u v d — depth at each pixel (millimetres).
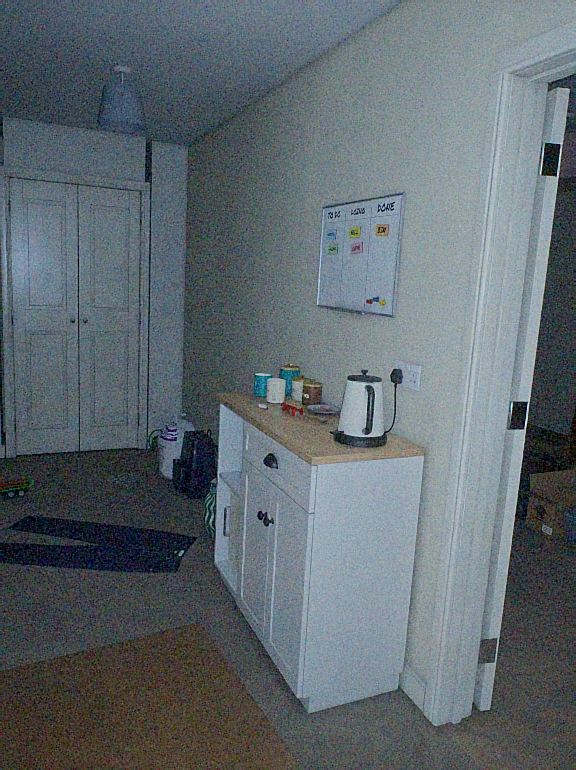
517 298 1789
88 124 4164
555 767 1842
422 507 2050
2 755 1224
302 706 2043
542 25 1544
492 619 1995
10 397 4396
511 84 1644
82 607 2562
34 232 4283
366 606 2020
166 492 3944
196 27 2411
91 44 2660
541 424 6155
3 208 4156
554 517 3496
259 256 3373
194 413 4699
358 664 2052
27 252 4296
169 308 4868
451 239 1884
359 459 1894
